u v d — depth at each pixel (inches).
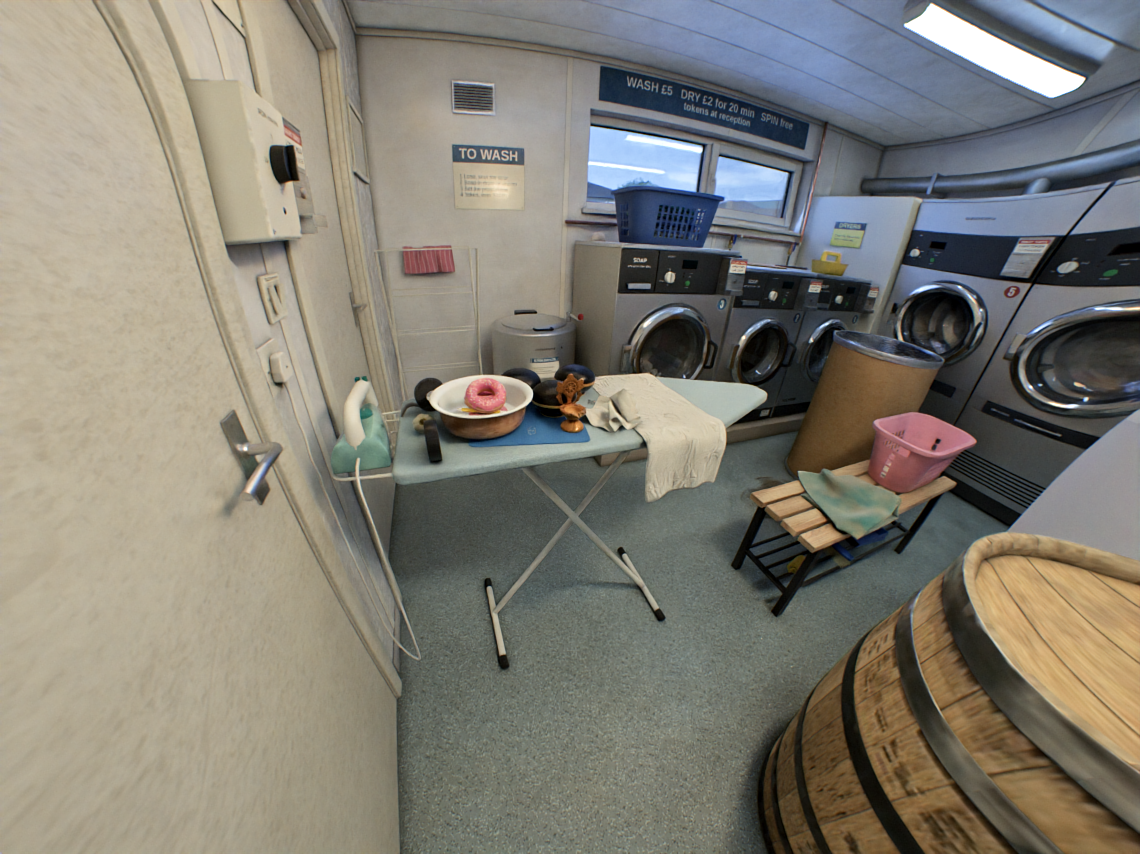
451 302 87.22
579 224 86.89
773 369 90.83
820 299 85.54
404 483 26.60
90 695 7.98
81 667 7.90
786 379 96.34
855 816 18.38
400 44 58.18
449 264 79.61
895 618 23.34
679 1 47.63
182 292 14.31
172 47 12.96
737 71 68.98
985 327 67.35
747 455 93.37
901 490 50.96
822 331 89.15
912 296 80.47
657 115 78.42
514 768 35.04
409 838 28.57
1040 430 60.04
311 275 38.63
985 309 66.77
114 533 9.63
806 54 57.39
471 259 83.65
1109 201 50.25
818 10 45.35
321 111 43.01
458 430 29.74
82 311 9.22
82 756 7.66
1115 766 10.79
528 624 51.13
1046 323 56.79
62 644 7.61
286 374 23.10
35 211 8.20
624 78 72.24
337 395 44.90
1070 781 11.48
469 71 64.12
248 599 16.79
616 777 34.36
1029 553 20.46
